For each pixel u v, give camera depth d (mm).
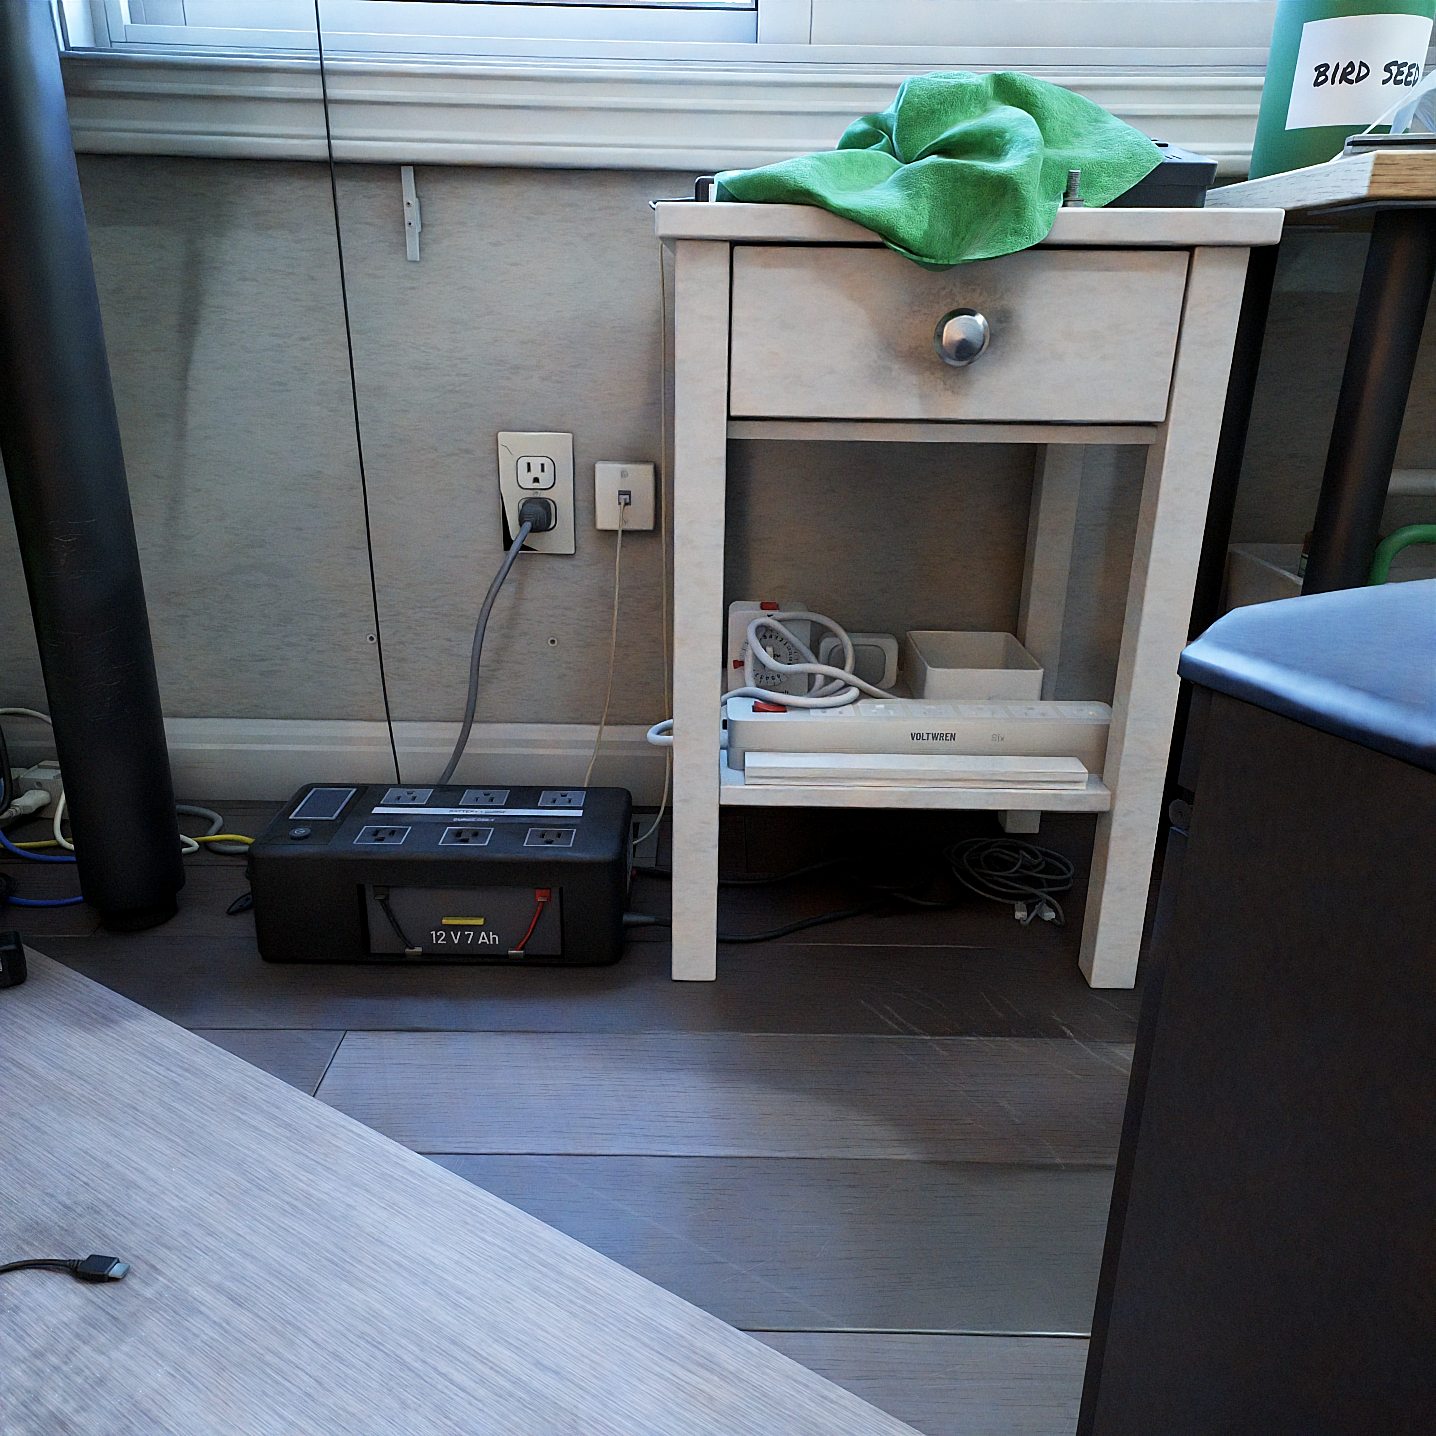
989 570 1160
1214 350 761
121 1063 805
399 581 1164
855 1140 744
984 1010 884
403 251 1065
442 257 1067
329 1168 711
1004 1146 742
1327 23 828
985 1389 578
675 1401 565
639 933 982
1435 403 1110
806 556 1156
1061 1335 610
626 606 1172
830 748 894
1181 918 341
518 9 1087
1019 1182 712
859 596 1169
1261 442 1121
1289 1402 328
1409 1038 280
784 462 1126
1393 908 280
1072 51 1056
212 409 1111
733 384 769
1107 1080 808
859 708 916
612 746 1211
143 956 938
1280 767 304
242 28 1093
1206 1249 349
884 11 1060
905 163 784
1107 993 909
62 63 1012
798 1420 557
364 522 1145
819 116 1021
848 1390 576
